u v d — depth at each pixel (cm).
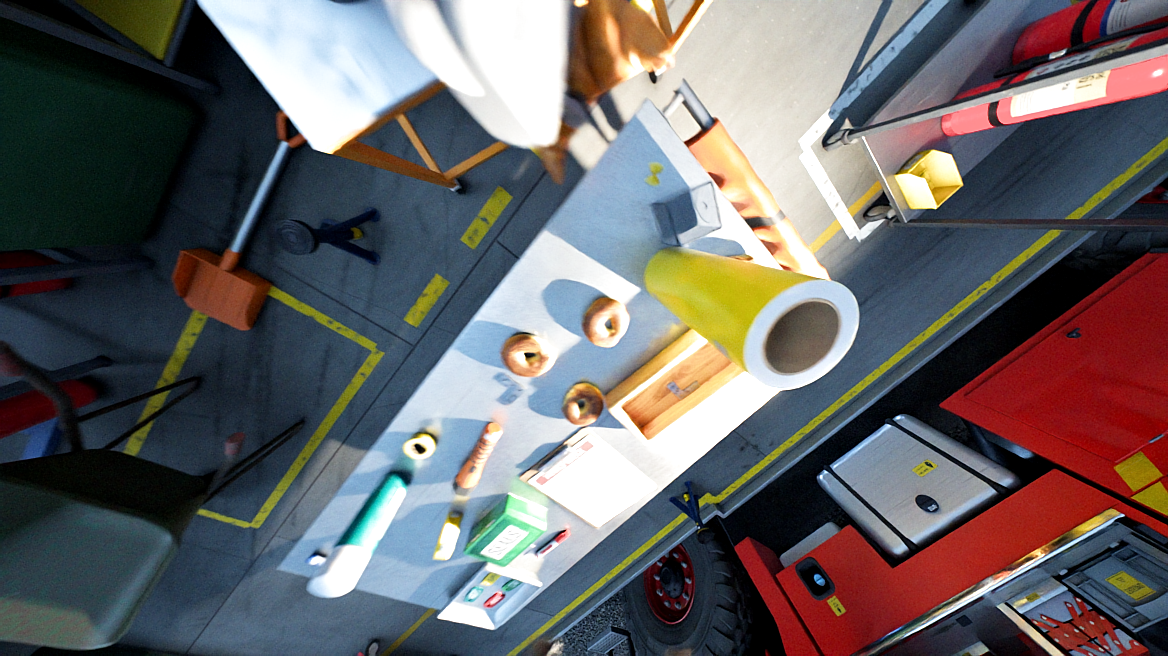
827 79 114.3
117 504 85.5
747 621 191.3
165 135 88.3
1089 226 79.6
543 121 15.7
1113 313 138.0
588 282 51.8
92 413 94.2
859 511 166.8
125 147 82.8
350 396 140.0
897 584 139.5
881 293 157.4
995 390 151.8
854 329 25.4
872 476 171.5
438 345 135.9
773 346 30.8
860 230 141.2
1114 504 112.1
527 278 50.1
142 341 118.6
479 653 247.5
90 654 177.4
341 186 107.1
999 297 164.2
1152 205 153.3
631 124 43.3
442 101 101.4
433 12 10.9
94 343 116.6
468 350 53.8
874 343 170.6
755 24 104.6
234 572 174.5
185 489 100.8
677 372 60.7
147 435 134.3
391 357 135.2
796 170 126.3
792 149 122.8
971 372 264.0
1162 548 109.6
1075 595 125.7
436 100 101.1
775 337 31.6
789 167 125.5
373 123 46.9
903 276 155.0
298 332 125.3
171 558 92.4
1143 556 112.3
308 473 154.0
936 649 140.3
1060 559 117.0
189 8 76.4
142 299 112.8
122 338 117.2
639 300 54.4
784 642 156.2
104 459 94.4
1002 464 226.0
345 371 134.9
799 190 129.9
